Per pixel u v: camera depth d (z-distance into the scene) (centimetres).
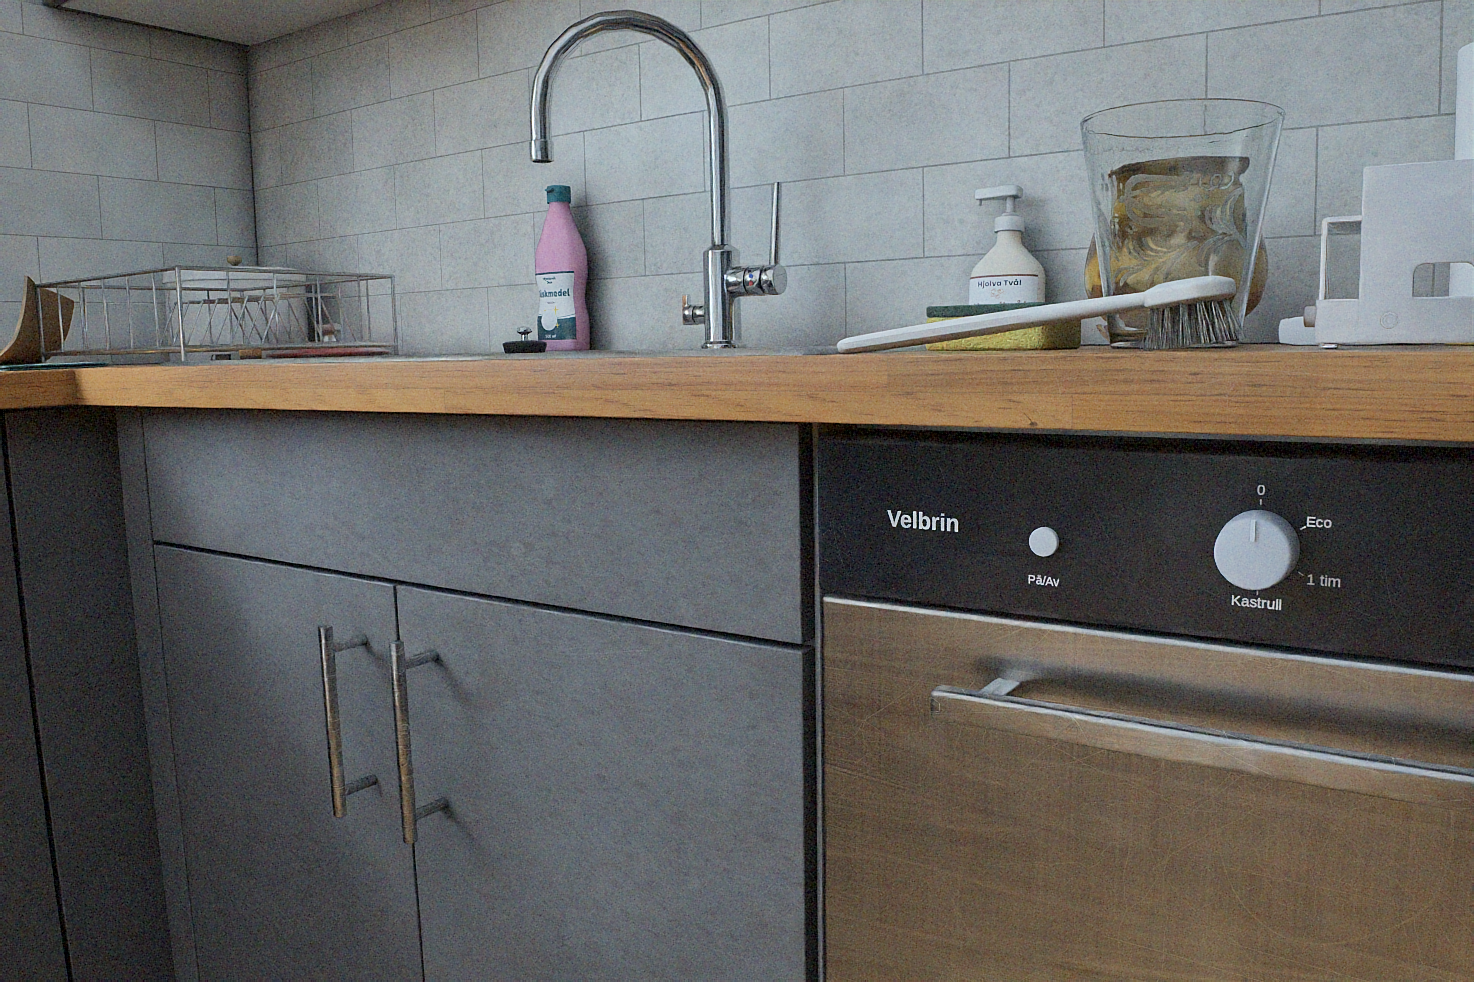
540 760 84.5
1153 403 52.2
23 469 111.8
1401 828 52.0
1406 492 50.1
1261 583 52.1
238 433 102.5
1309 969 55.1
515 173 156.3
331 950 104.5
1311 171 100.2
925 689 65.8
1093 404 53.8
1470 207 50.1
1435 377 45.4
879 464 65.4
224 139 187.1
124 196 173.5
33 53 160.4
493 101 157.1
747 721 72.8
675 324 143.5
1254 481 53.8
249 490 102.6
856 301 128.4
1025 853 63.4
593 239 149.6
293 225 186.9
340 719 98.7
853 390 61.2
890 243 125.1
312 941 106.2
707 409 66.9
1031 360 55.3
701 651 74.3
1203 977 58.3
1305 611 53.1
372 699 95.6
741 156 134.8
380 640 93.9
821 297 130.9
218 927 116.6
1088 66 110.4
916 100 121.2
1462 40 92.1
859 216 126.9
